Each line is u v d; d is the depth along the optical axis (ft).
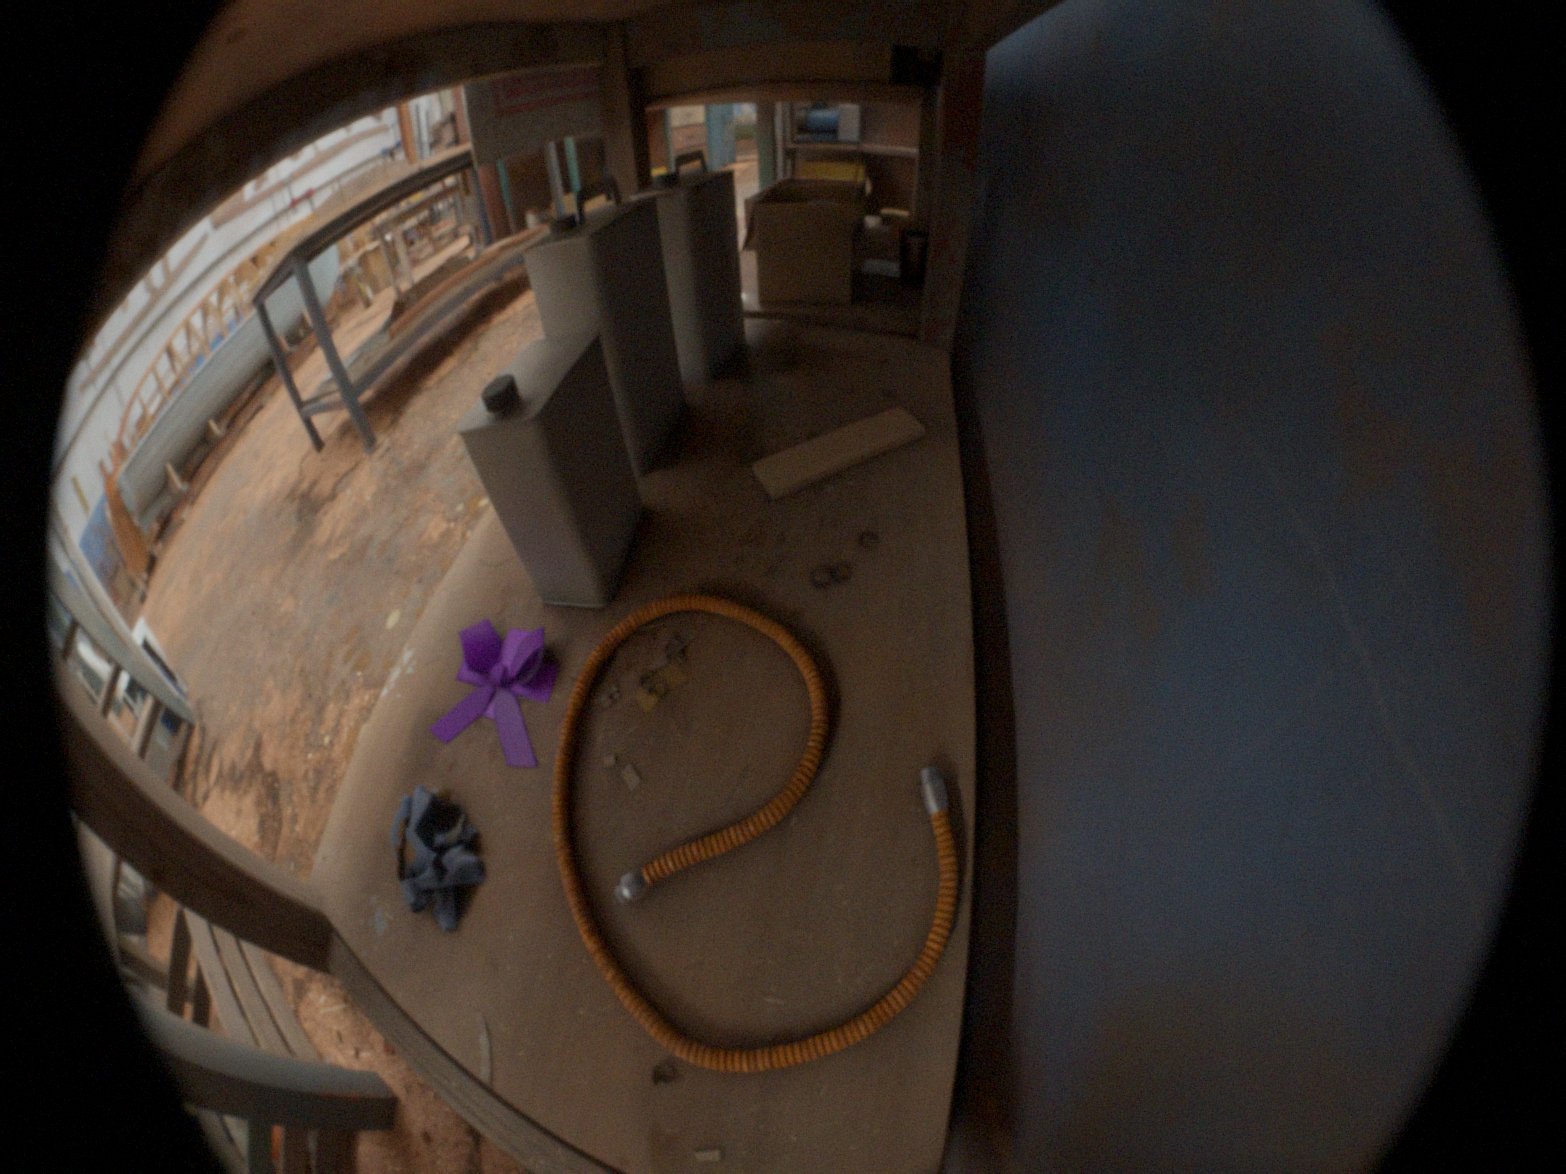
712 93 2.039
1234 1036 0.272
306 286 2.313
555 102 1.680
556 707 1.319
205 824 0.380
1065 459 1.342
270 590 2.596
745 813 1.152
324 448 4.144
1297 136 0.210
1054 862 1.035
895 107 5.240
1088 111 0.929
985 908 1.461
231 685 1.888
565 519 1.266
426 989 0.752
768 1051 0.776
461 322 6.140
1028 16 0.763
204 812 1.107
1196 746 0.579
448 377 4.711
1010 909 1.240
